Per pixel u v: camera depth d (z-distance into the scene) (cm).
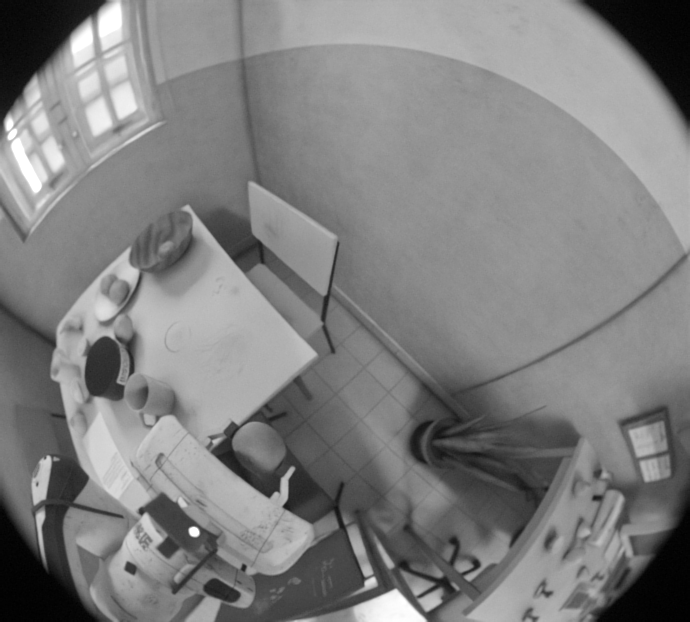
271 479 55.7
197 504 13.4
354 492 90.1
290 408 107.8
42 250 33.4
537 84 14.7
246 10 25.0
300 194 96.8
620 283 22.5
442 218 53.5
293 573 26.5
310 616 19.8
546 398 54.4
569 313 37.2
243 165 102.7
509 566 22.7
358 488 91.2
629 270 19.4
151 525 8.6
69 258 50.6
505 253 45.0
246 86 64.4
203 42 31.8
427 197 52.7
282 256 70.6
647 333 18.2
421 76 29.1
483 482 91.6
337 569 24.5
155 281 51.5
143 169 61.5
